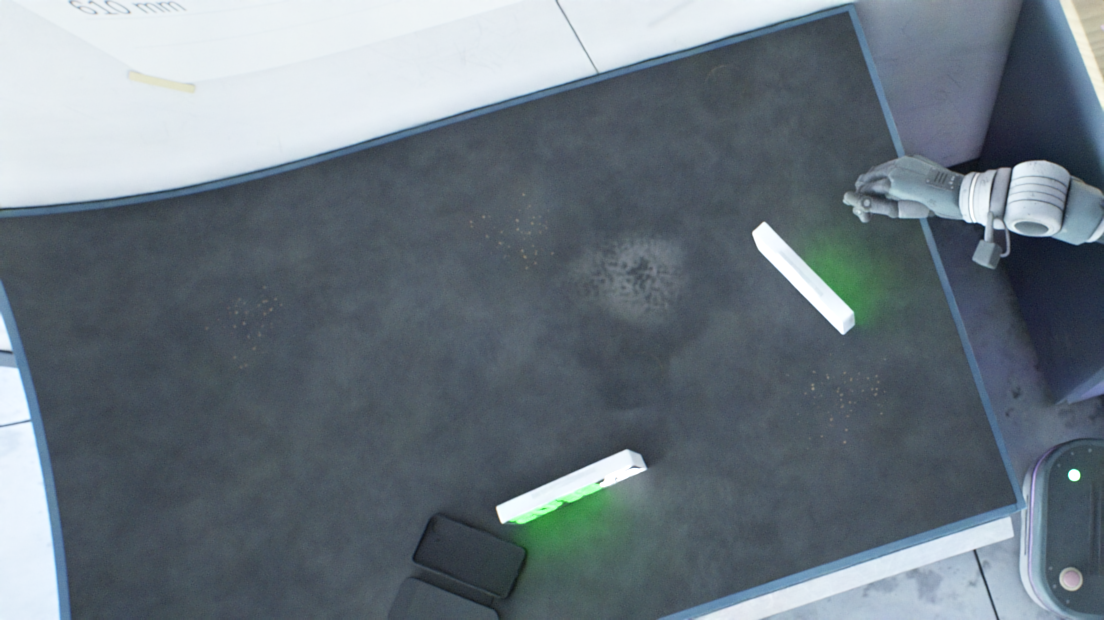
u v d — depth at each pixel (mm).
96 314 1271
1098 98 1311
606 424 1240
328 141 1302
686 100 1334
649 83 1339
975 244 2177
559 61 1292
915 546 1239
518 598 1195
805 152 1318
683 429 1238
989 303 2148
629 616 1190
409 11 1103
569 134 1324
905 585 2019
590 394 1248
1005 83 1729
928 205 1028
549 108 1332
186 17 1035
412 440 1236
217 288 1279
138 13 1024
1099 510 1812
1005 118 1797
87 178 1263
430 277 1281
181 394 1249
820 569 1204
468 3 1121
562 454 1232
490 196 1305
